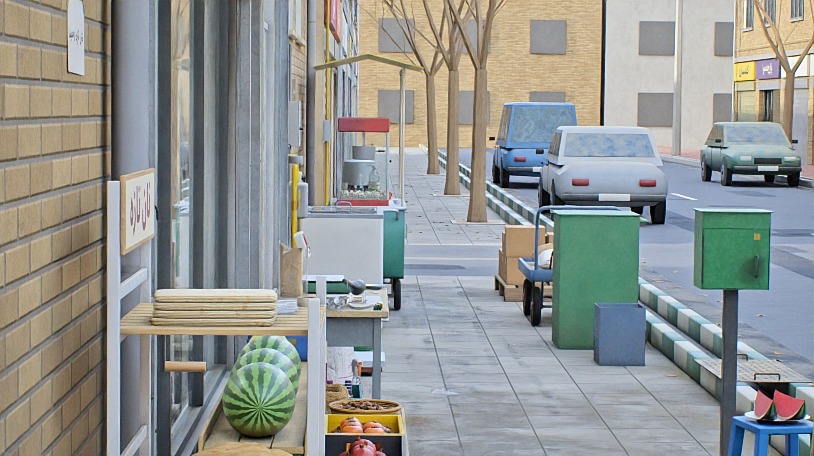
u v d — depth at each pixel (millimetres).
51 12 3480
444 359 12436
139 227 3770
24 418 3248
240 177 8265
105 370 4235
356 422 6541
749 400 9900
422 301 16143
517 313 15280
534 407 10480
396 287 15361
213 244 7799
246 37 8225
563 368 12070
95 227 4059
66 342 3688
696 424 9978
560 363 12305
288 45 11941
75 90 3769
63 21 3616
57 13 3547
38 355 3378
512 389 11142
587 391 11098
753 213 8231
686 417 10201
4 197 3051
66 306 3683
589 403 10646
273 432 5322
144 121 4152
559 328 13014
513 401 10686
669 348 12543
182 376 6562
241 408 5264
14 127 3131
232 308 3613
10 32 3089
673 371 11991
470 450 9141
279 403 5275
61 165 3607
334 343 8011
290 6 14016
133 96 4131
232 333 3571
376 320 8001
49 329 3491
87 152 3935
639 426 9893
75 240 3787
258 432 5294
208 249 7561
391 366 12072
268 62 11304
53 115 3512
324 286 4042
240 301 3618
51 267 3506
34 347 3337
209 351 7657
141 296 4036
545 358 12543
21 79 3189
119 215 3533
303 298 3979
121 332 3567
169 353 5891
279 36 11936
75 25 3751
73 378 3780
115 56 4134
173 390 6266
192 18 6800
